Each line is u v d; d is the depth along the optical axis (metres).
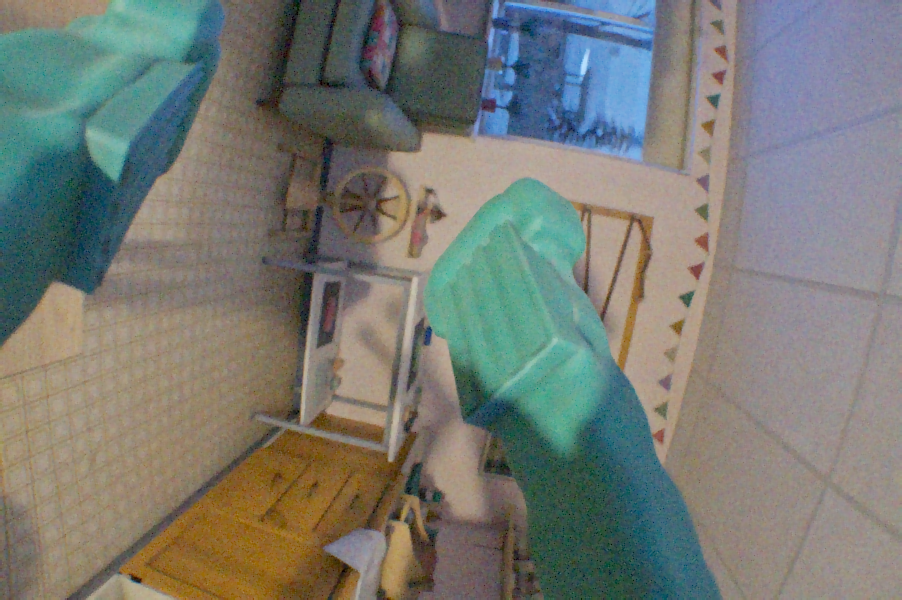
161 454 1.651
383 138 2.206
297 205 2.375
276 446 2.444
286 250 2.583
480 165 2.711
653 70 2.516
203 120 1.602
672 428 2.781
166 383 1.660
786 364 1.684
